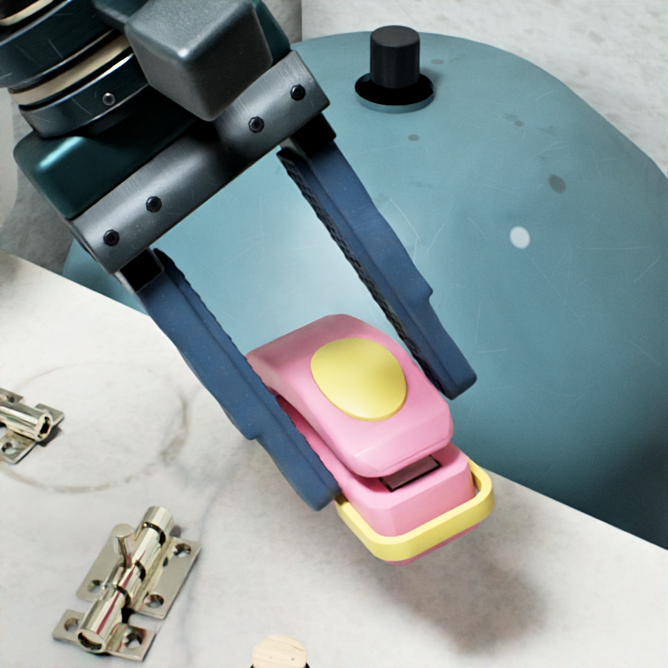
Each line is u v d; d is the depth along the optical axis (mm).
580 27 1016
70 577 580
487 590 573
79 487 620
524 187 783
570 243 785
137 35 350
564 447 767
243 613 565
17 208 971
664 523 868
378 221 465
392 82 822
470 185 776
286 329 763
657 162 1034
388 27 827
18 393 668
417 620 562
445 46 897
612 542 593
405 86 825
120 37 400
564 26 1023
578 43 1024
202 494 617
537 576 579
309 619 562
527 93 850
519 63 884
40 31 392
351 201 460
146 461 633
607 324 782
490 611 565
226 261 784
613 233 805
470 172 783
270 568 583
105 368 682
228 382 461
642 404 790
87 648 545
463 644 552
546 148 806
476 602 568
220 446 640
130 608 564
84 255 865
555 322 770
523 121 824
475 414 752
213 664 545
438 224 764
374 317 756
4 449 636
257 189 788
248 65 357
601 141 842
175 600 570
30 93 411
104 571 578
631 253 808
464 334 756
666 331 805
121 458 634
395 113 824
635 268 806
